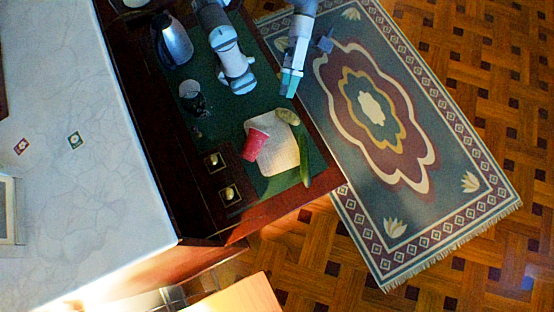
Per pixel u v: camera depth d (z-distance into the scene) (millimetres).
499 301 1639
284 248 1749
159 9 1363
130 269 588
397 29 2175
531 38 2169
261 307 1042
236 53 902
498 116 1977
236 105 1184
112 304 1056
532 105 2000
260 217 1022
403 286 1680
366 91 2029
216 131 1153
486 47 2139
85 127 504
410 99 2009
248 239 1766
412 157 1892
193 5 814
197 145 1137
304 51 863
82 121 508
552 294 1636
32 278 431
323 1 2254
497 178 1846
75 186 474
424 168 1871
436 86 2036
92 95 522
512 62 2103
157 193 480
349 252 1739
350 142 1925
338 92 2029
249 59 1181
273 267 1720
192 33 1286
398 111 1984
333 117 1977
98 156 489
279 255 1738
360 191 1834
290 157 1117
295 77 870
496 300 1642
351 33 2166
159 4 1357
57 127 505
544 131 1943
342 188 1840
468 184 1838
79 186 474
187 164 1117
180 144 1141
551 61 2109
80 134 500
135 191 471
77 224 456
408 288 1676
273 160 1115
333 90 2034
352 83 2048
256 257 1742
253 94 1197
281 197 1078
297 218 1798
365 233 1762
